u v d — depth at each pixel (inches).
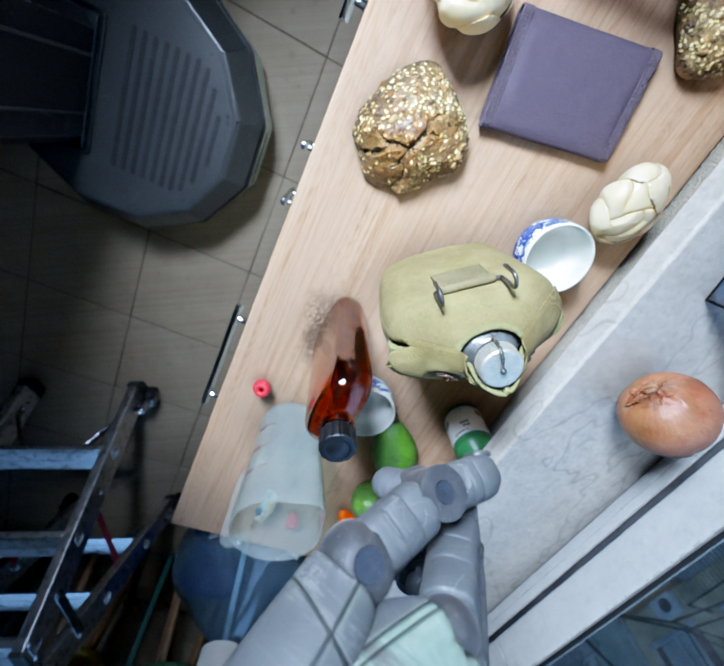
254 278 50.90
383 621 4.67
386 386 20.03
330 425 12.18
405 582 8.15
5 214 45.77
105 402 59.20
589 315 19.40
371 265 17.98
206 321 53.52
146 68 31.39
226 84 32.17
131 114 32.80
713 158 16.31
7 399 54.47
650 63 14.20
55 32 26.02
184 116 33.04
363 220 16.99
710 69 14.06
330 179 16.13
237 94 32.93
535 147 15.91
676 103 15.38
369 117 14.16
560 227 17.10
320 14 38.30
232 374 20.48
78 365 55.91
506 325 11.12
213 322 53.64
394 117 13.80
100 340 54.18
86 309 51.91
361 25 13.76
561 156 16.11
